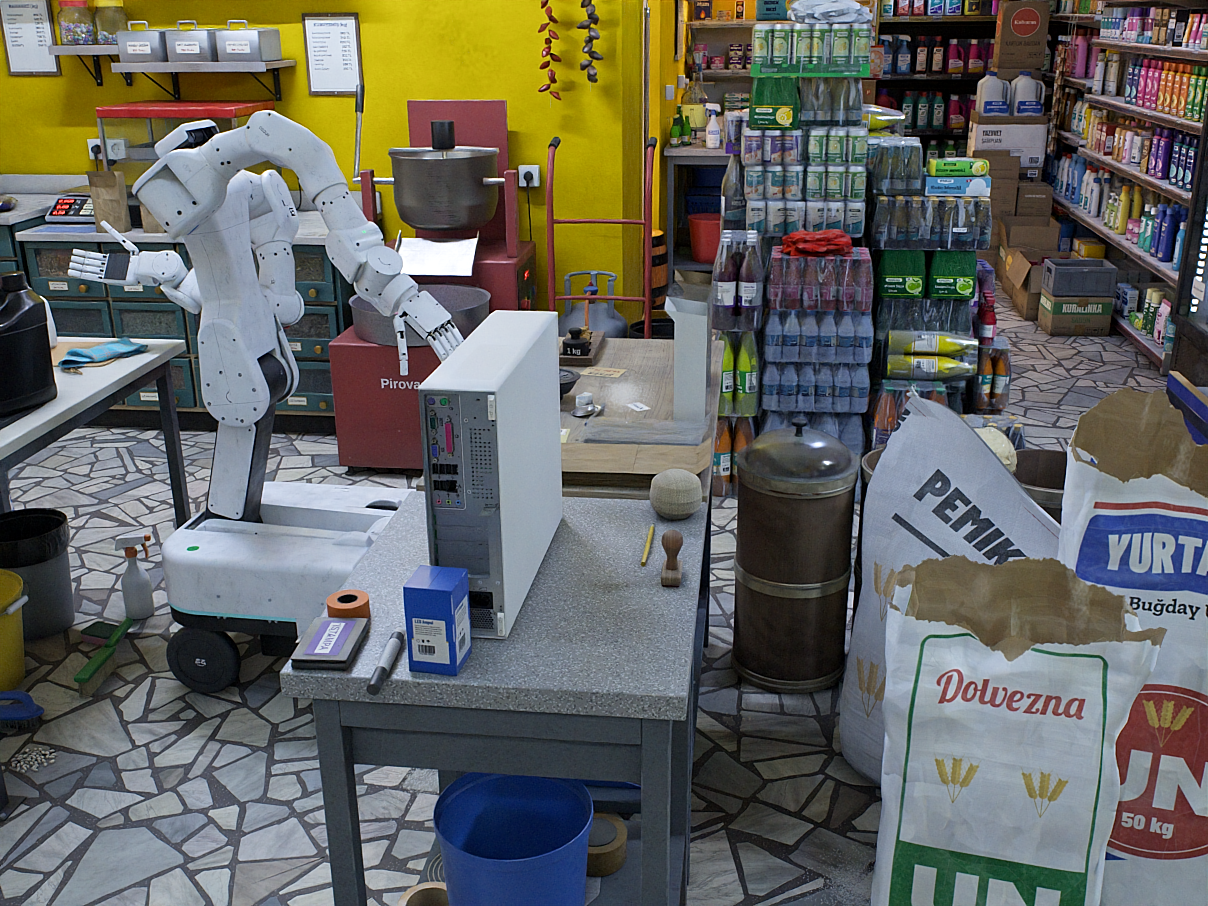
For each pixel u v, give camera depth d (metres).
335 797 1.559
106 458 4.569
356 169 4.544
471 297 4.495
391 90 4.844
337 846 1.587
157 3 4.838
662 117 6.823
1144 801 1.902
